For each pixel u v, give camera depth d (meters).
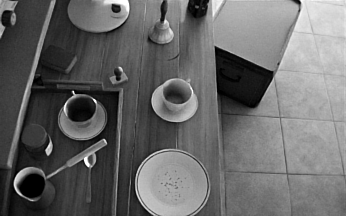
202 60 1.194
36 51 0.597
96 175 0.952
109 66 1.144
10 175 0.899
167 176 0.974
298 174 1.806
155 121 1.062
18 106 0.541
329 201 1.746
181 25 1.263
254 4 1.941
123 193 0.945
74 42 1.179
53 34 1.188
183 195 0.951
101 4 1.214
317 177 1.807
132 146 1.015
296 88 2.080
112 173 0.960
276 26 1.873
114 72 1.067
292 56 2.201
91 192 0.928
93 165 0.958
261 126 1.926
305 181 1.790
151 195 0.941
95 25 1.200
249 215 1.675
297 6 1.974
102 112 1.036
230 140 1.866
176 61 1.181
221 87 1.974
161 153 0.998
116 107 1.062
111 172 0.961
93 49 1.172
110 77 1.103
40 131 0.897
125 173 0.973
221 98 1.990
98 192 0.930
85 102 1.013
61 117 1.014
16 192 0.904
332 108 2.036
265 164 1.816
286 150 1.868
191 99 1.101
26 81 0.565
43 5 0.651
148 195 0.939
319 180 1.799
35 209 0.878
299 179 1.792
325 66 2.191
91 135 0.996
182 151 1.005
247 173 1.782
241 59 1.733
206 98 1.120
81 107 1.026
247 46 1.779
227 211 1.675
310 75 2.141
